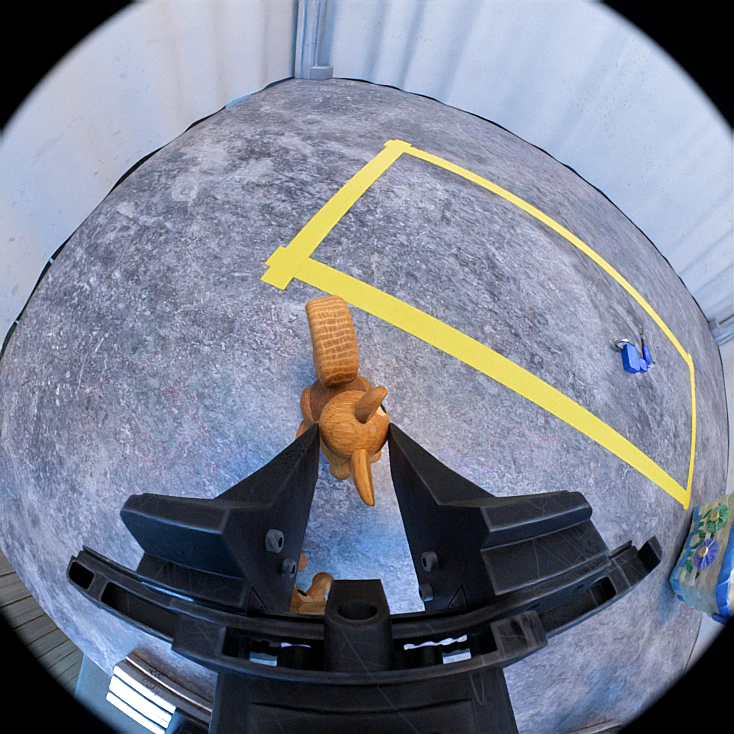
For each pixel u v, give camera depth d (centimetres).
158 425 17.8
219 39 18.8
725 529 11.2
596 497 20.1
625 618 15.2
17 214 11.3
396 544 17.6
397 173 29.1
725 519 12.0
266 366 20.3
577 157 38.5
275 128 30.9
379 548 17.4
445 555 6.4
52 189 14.2
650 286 32.7
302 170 27.5
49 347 17.4
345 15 24.6
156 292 20.9
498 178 32.3
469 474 19.7
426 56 32.1
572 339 24.9
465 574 5.1
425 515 7.8
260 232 24.0
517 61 25.0
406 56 33.5
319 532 17.3
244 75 31.1
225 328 20.8
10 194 9.0
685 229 29.7
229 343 20.4
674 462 22.6
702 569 11.5
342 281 23.2
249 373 20.0
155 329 19.9
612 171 35.1
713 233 23.3
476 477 19.6
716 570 9.2
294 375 20.3
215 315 21.0
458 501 7.0
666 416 24.5
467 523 5.4
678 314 33.3
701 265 31.9
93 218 23.1
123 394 17.9
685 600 12.5
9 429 13.3
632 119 20.7
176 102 23.7
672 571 16.8
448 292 24.2
